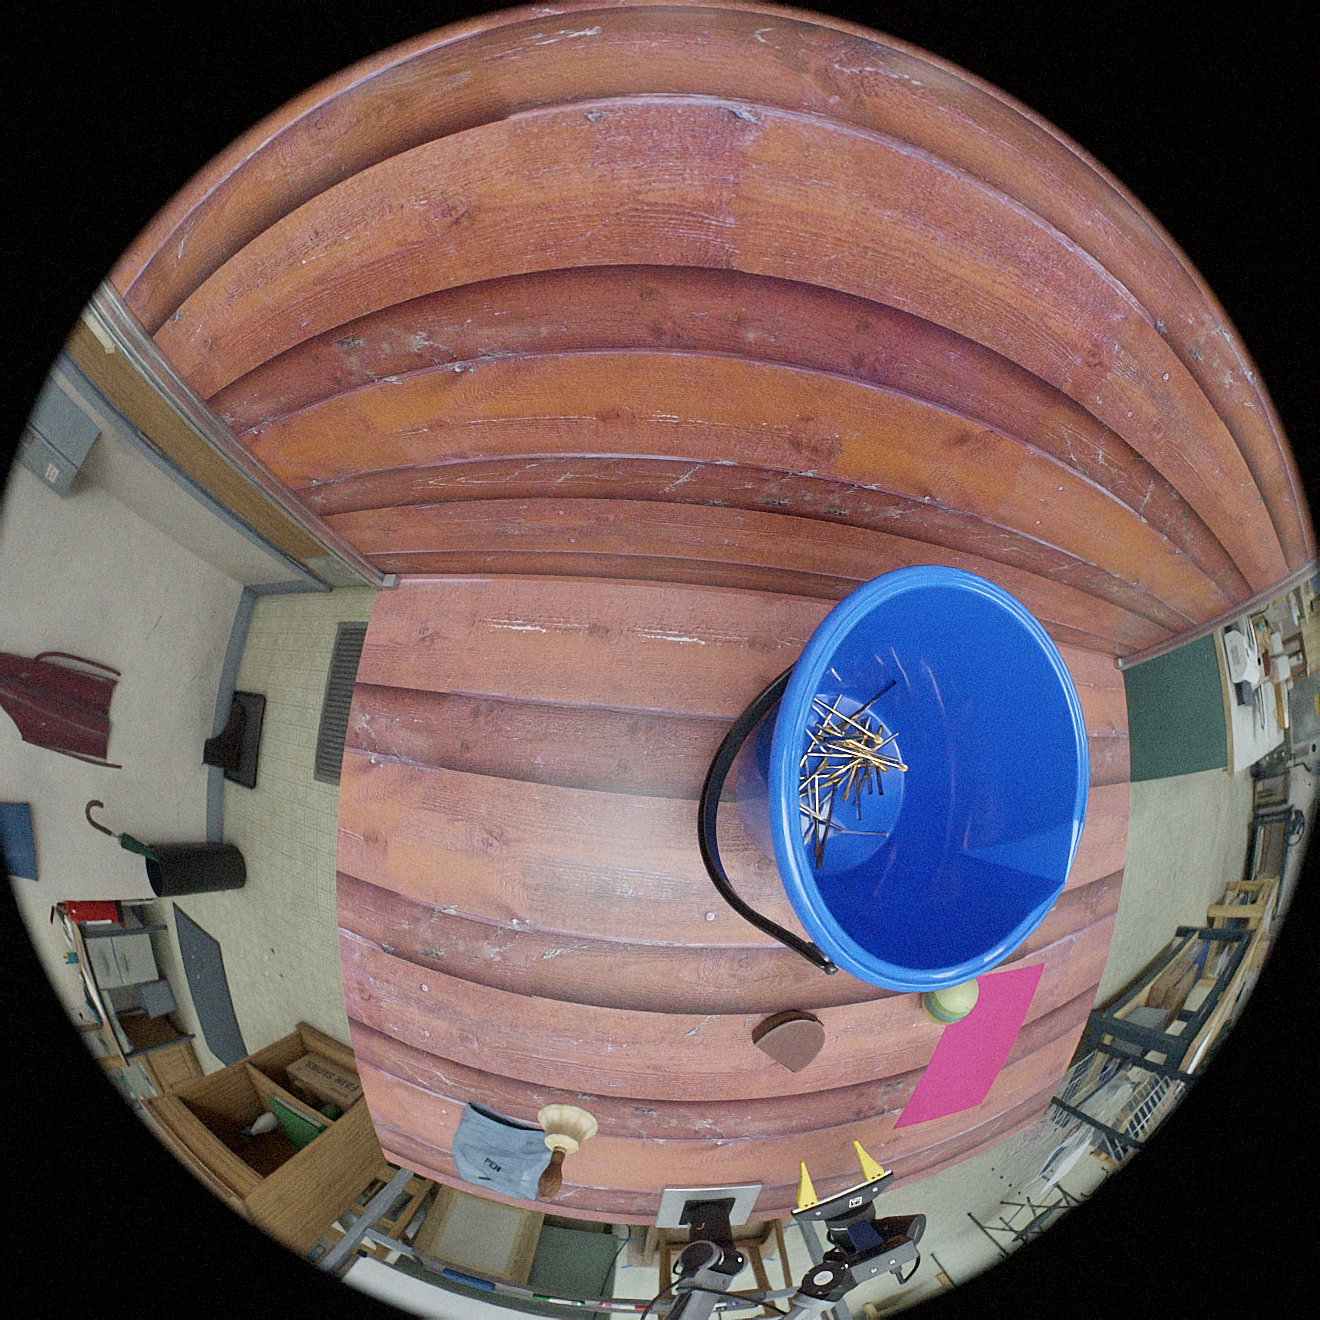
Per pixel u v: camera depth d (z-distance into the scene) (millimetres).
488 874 436
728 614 508
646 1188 301
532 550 447
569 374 219
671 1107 353
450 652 500
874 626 287
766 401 229
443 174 75
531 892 431
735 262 137
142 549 664
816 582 459
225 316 96
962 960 177
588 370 216
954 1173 617
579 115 57
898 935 239
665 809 455
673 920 424
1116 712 466
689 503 349
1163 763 612
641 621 507
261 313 112
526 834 448
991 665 277
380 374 198
